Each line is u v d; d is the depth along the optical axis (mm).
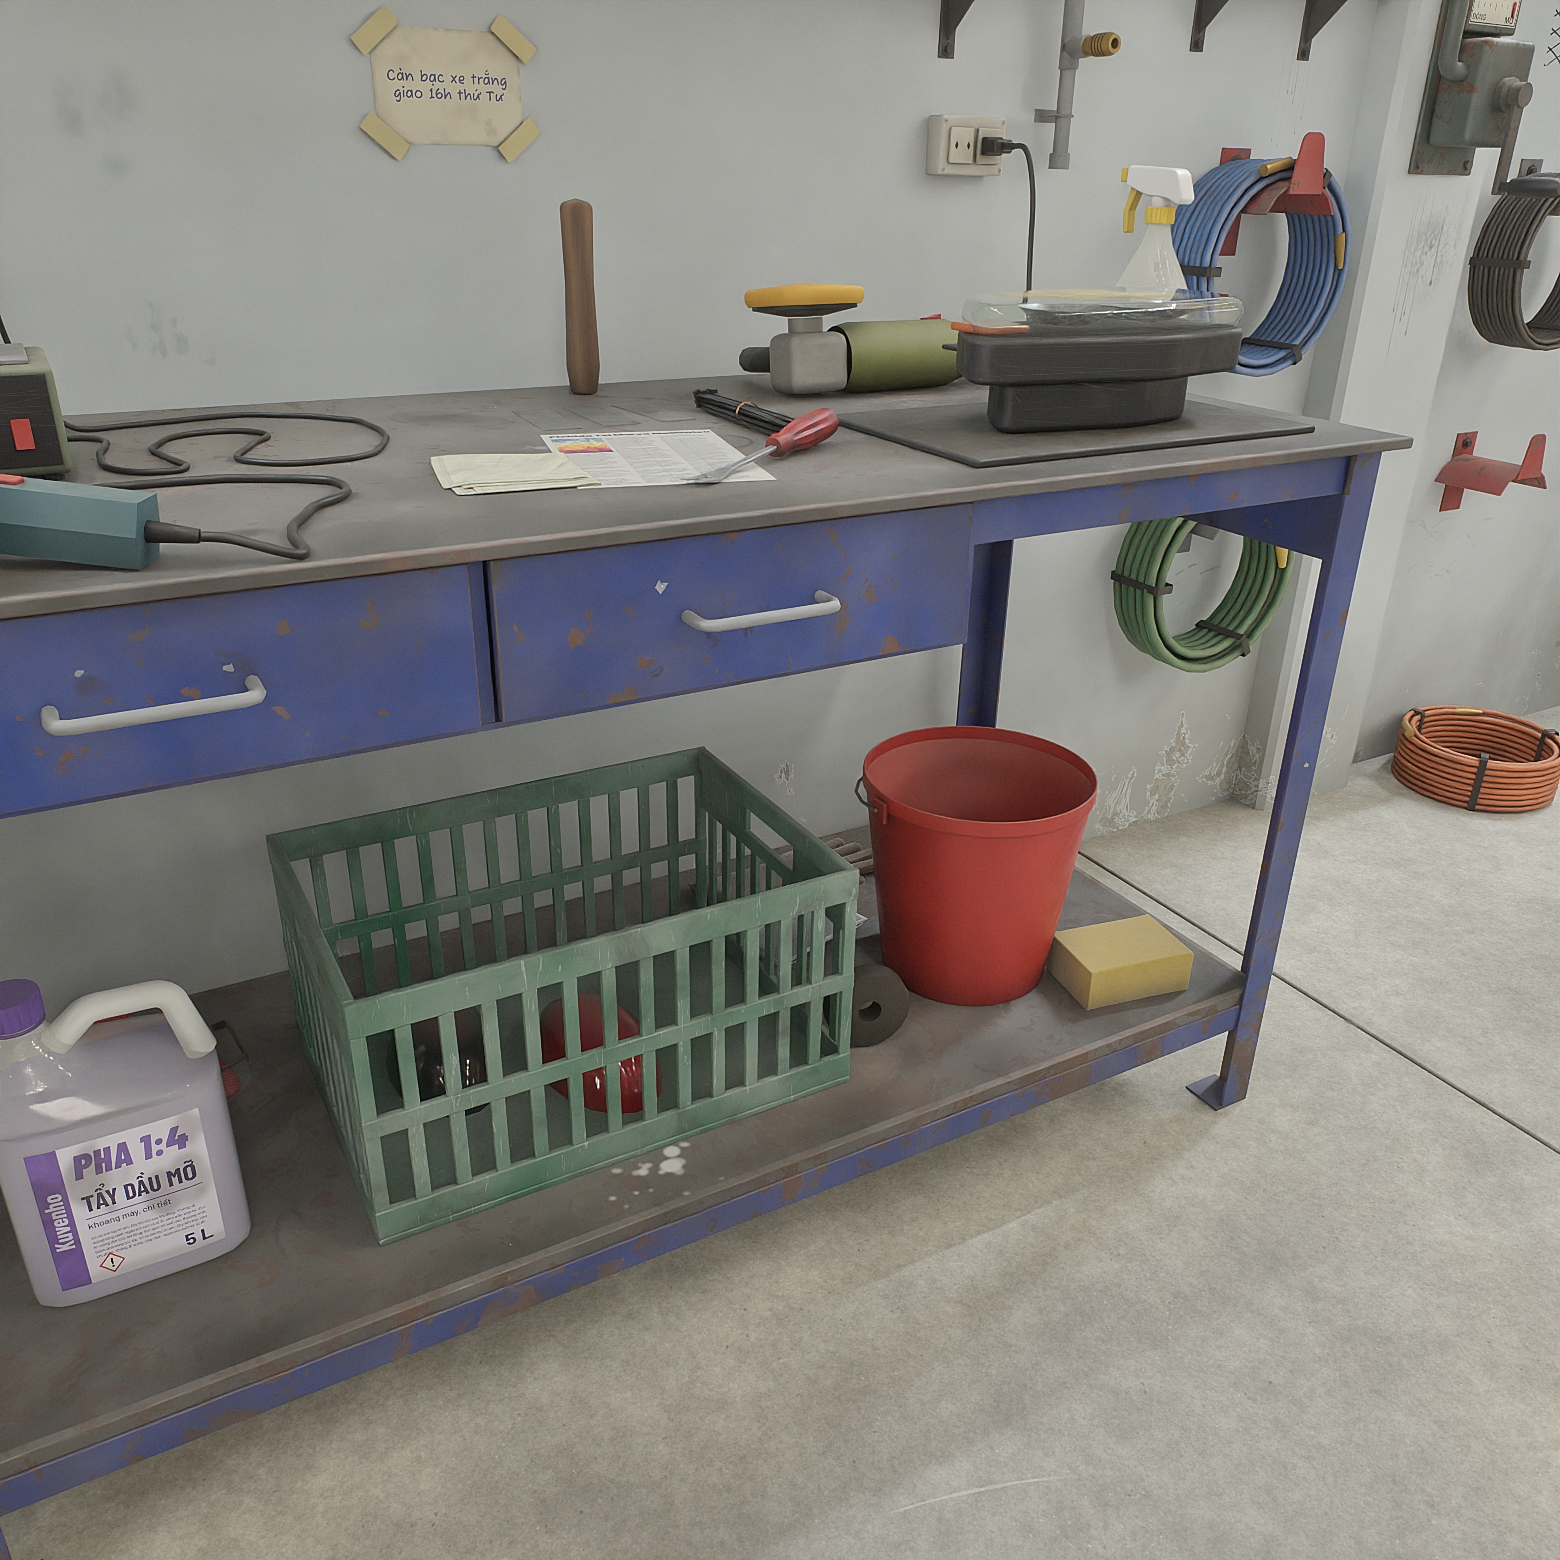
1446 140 2009
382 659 906
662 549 982
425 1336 1177
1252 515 1517
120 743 841
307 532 919
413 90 1383
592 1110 1393
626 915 1772
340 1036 1161
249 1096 1415
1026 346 1211
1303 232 2017
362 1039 1128
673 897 1682
